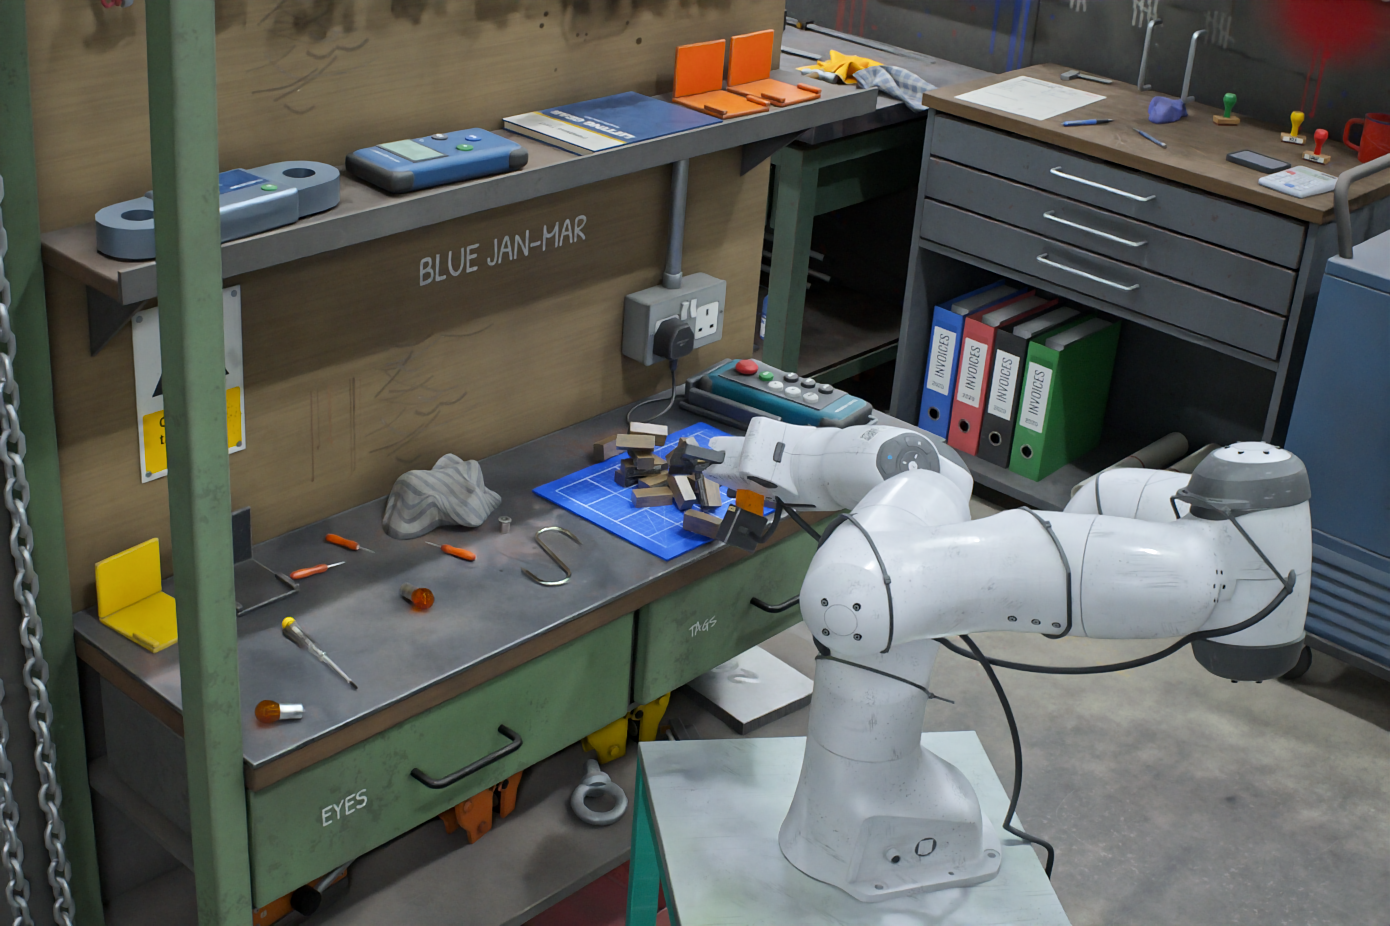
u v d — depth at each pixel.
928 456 1.860
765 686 2.552
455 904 2.127
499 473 2.260
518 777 2.281
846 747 1.768
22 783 1.946
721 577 2.185
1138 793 3.249
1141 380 4.367
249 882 1.766
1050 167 3.808
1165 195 3.645
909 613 1.631
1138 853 3.093
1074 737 3.395
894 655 1.755
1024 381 4.094
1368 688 3.613
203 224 1.462
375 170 1.878
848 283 4.933
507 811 2.281
